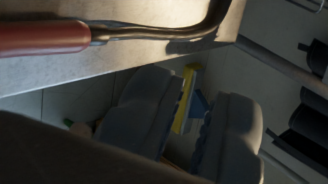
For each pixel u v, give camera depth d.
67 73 0.645
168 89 0.126
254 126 0.124
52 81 0.635
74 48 0.581
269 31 1.544
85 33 0.584
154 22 0.706
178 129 1.837
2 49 0.516
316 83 0.822
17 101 1.766
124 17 0.664
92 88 1.981
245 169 0.103
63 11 0.594
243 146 0.111
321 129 1.392
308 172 1.548
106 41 0.617
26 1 0.554
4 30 0.517
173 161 2.045
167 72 0.133
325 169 1.388
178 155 2.012
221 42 0.837
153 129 0.108
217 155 0.106
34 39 0.539
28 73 0.604
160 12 0.704
